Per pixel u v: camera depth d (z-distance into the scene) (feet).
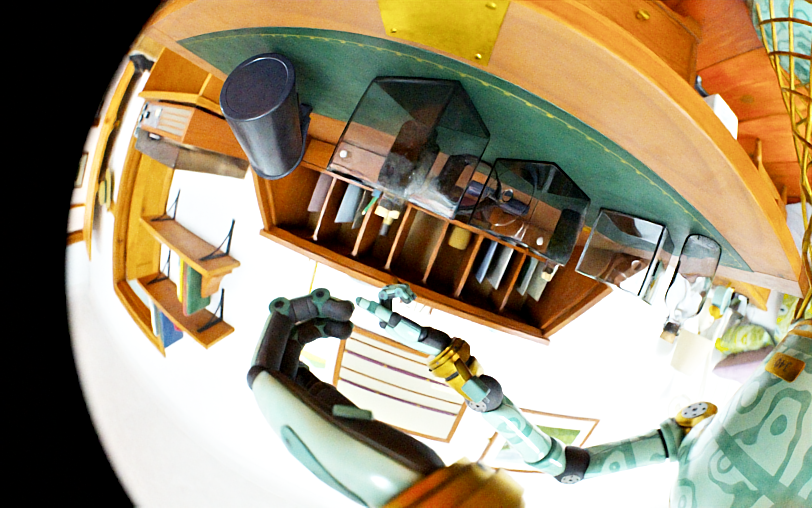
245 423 2.536
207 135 1.056
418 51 0.355
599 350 3.412
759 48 0.958
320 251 1.768
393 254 2.072
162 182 2.289
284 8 0.196
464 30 0.277
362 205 1.997
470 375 0.941
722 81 1.716
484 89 0.441
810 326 0.459
